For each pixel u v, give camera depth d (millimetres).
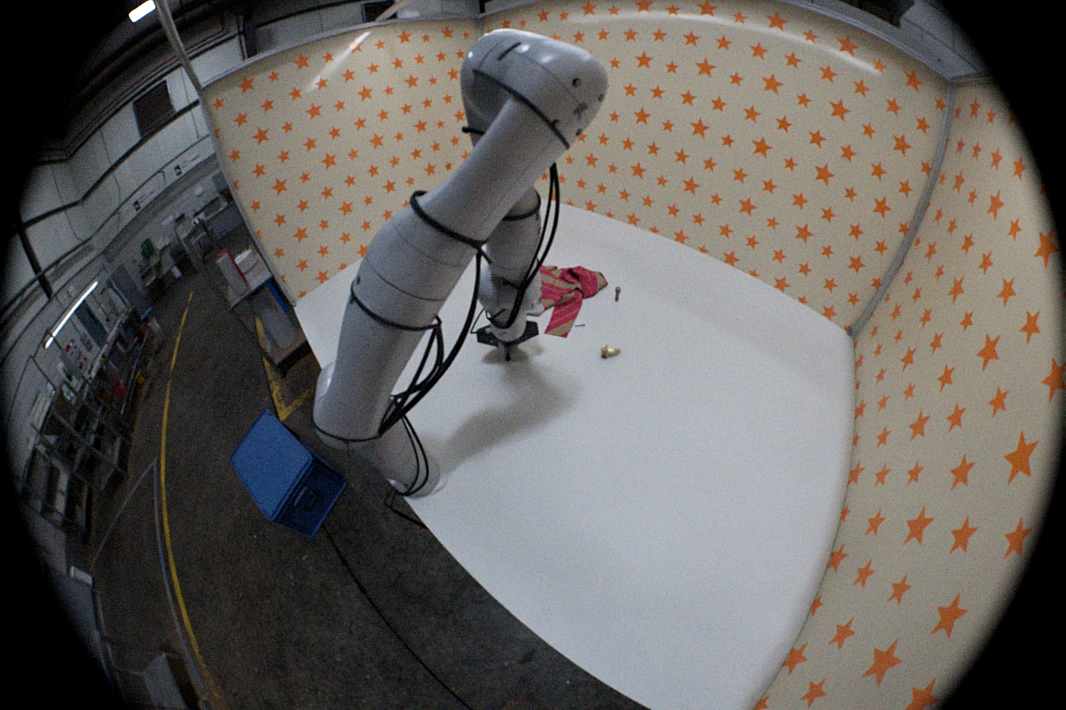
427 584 1040
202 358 2157
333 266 1146
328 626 844
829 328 768
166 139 2594
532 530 506
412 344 289
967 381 142
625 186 1130
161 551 779
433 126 1134
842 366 660
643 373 719
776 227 789
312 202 929
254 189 710
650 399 670
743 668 265
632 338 795
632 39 663
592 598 414
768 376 675
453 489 565
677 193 993
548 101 160
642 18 578
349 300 254
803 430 559
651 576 427
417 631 892
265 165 696
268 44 3365
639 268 1007
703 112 716
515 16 802
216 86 358
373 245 228
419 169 1218
